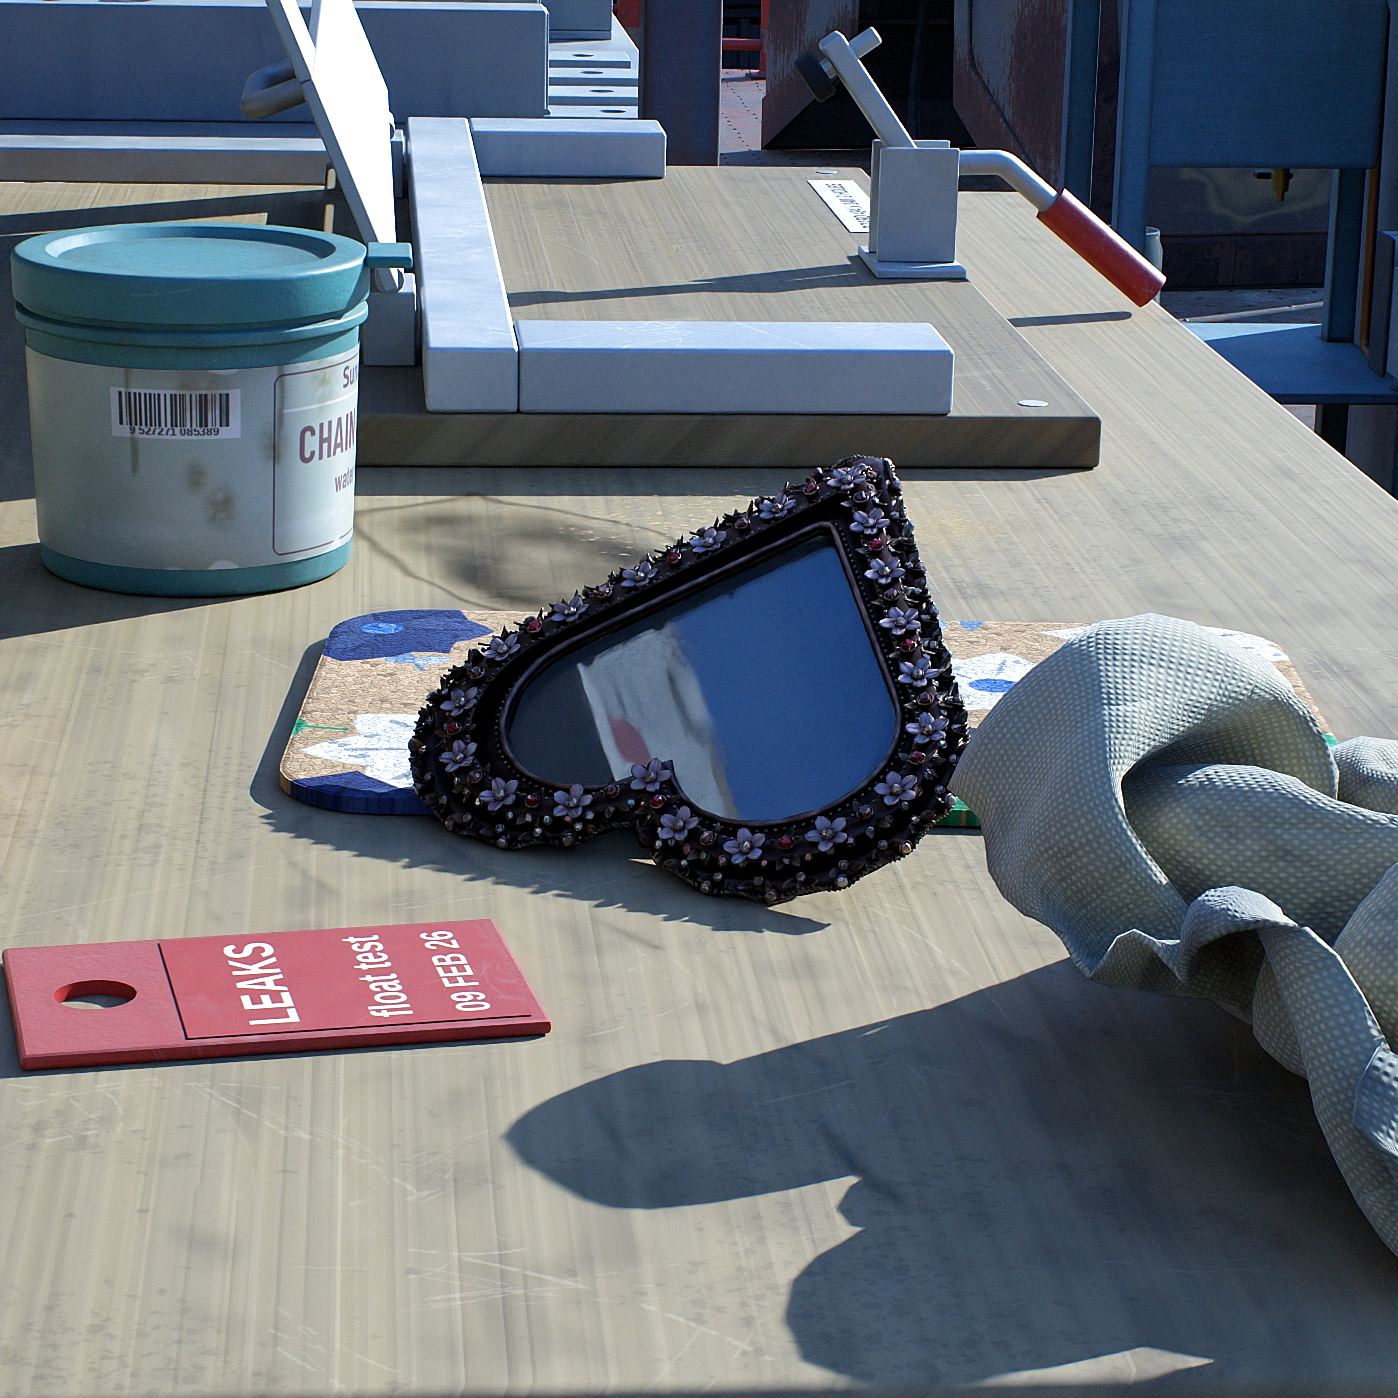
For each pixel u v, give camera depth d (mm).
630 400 1170
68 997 704
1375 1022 594
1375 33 3714
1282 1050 630
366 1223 606
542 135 1693
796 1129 649
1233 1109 663
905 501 1139
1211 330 4001
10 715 890
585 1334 568
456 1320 572
